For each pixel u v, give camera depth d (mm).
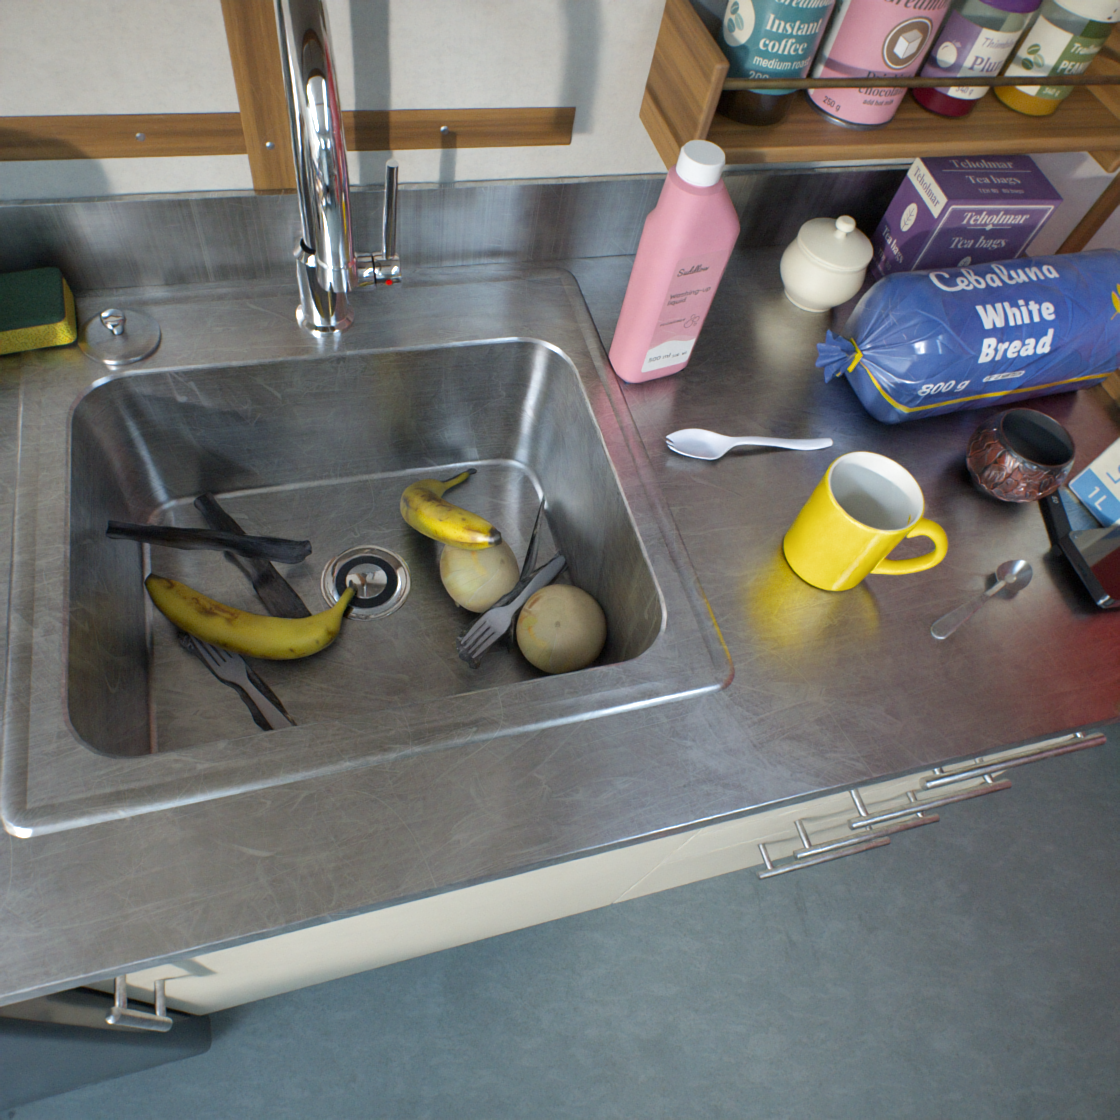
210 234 751
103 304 755
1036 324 751
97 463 735
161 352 737
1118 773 1686
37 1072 847
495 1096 1254
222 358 743
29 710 560
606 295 860
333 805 558
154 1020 745
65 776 542
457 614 836
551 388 843
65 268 742
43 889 508
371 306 802
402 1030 1282
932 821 1027
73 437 687
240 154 706
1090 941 1500
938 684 672
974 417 841
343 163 458
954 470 799
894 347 744
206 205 726
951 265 893
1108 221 1078
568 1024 1317
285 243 779
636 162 818
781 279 913
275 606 802
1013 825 1596
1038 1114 1343
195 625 747
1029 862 1562
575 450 818
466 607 807
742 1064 1321
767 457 774
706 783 602
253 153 707
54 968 488
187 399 760
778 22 636
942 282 743
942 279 746
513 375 844
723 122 711
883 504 689
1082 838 1602
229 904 518
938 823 1577
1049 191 847
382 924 865
